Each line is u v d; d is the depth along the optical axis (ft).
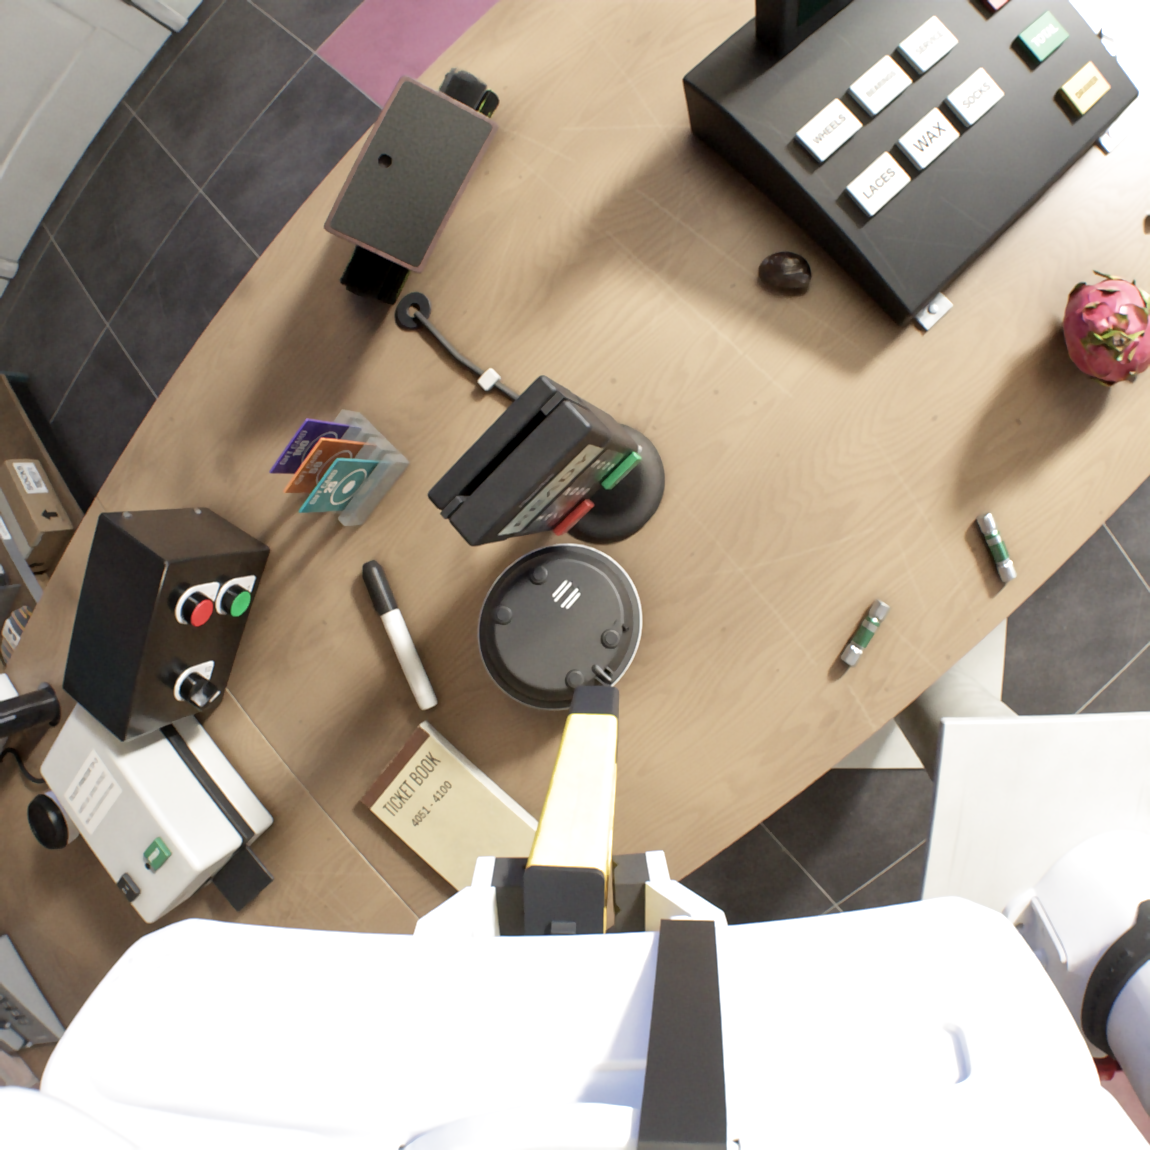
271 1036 0.363
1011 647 4.399
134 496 2.215
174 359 5.767
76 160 5.840
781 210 1.615
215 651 2.037
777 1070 0.342
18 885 2.733
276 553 2.086
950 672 3.244
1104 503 1.511
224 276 5.549
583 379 1.803
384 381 1.936
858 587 1.696
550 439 1.055
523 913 0.586
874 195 1.378
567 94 1.716
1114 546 4.134
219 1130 0.260
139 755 1.922
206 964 0.422
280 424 2.035
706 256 1.690
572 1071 0.354
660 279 1.725
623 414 1.789
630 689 1.866
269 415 2.041
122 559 1.686
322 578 2.054
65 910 2.642
